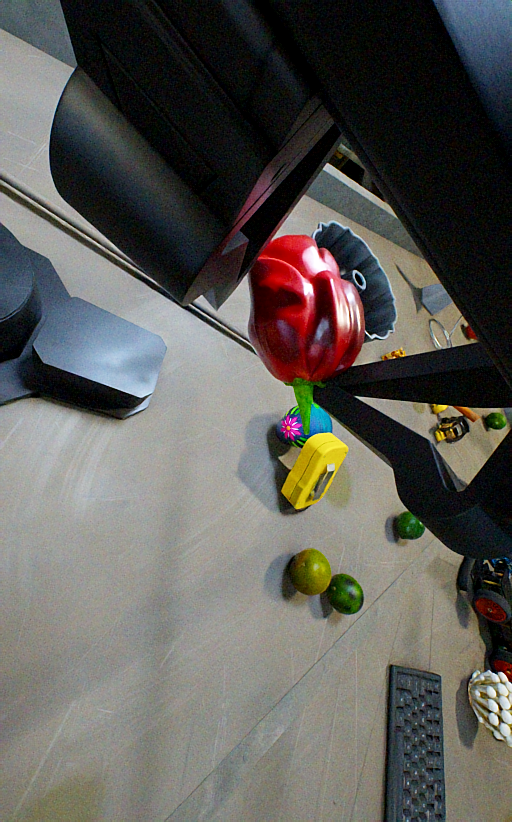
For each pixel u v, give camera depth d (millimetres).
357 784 399
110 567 301
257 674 359
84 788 249
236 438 432
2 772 226
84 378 284
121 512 320
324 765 379
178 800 283
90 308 303
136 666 292
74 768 249
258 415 468
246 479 423
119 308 380
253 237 74
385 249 968
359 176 1918
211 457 400
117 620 293
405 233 988
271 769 340
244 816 312
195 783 295
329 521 497
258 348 100
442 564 667
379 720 448
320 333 90
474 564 704
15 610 253
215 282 53
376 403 684
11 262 247
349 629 460
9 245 249
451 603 647
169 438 373
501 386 73
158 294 419
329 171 702
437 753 479
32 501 279
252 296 99
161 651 307
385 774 429
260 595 389
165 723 293
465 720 568
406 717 462
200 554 357
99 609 287
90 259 374
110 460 327
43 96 396
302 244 94
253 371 486
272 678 369
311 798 358
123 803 261
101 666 276
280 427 442
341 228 599
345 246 641
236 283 91
